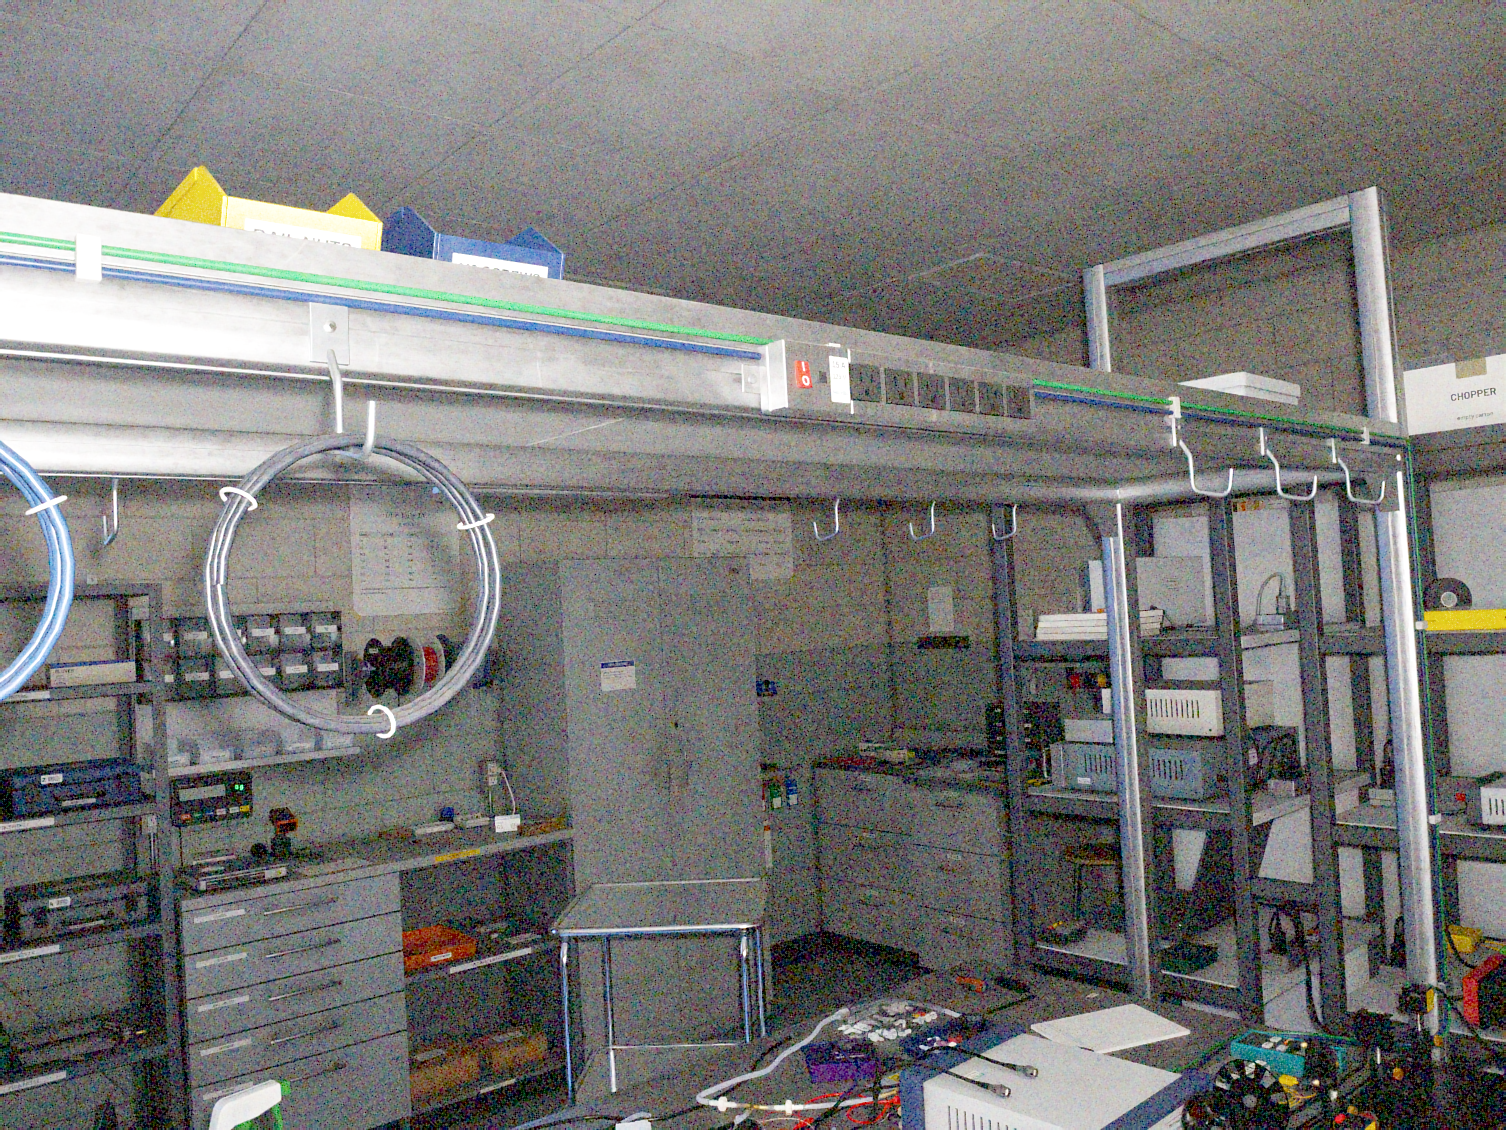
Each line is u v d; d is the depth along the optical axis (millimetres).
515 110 2627
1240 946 2059
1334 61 2577
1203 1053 1788
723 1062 1887
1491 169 3320
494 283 762
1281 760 2243
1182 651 2147
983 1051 1614
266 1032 3341
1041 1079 1511
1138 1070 1519
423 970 3725
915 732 5771
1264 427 1468
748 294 4319
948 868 4679
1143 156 3118
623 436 1308
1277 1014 2609
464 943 3842
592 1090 2886
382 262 711
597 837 4148
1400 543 1784
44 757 3446
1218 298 4579
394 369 713
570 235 3534
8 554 3422
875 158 3046
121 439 1060
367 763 4106
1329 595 2520
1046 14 2316
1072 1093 1462
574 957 4058
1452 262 3928
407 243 808
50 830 3441
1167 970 2211
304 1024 3414
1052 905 4743
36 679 3448
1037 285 4366
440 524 4355
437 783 4274
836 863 5397
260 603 3902
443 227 3393
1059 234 3778
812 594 5592
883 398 958
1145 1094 1444
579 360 809
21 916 3161
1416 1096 1561
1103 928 2503
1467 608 1924
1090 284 2199
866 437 1421
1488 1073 1613
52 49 2210
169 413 1021
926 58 2487
